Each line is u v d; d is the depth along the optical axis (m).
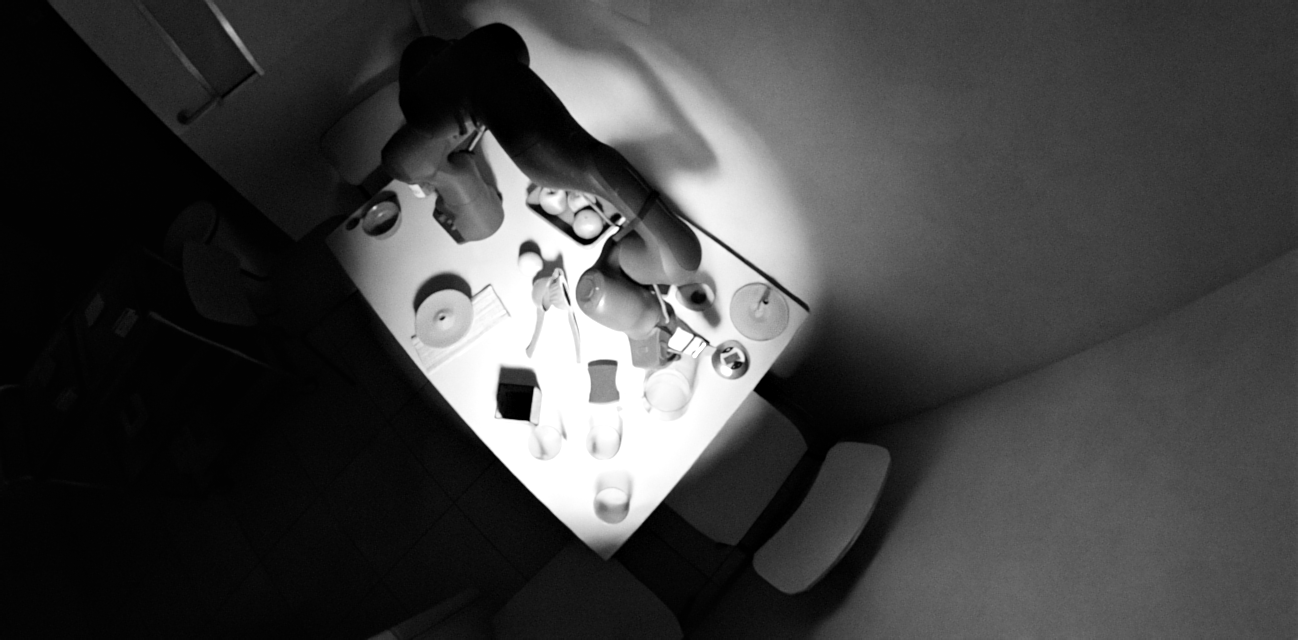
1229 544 0.189
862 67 0.547
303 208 1.518
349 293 1.329
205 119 0.988
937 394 0.954
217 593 1.192
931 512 0.696
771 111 0.728
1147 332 0.439
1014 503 0.510
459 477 1.517
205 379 1.113
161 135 1.506
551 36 0.983
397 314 1.013
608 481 0.880
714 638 1.089
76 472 1.266
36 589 0.742
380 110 1.302
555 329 1.016
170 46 0.769
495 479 1.524
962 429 0.801
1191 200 0.318
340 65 1.291
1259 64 0.191
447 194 0.942
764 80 0.686
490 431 0.910
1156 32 0.256
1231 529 0.194
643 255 0.659
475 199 0.998
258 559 1.287
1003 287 0.624
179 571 1.195
